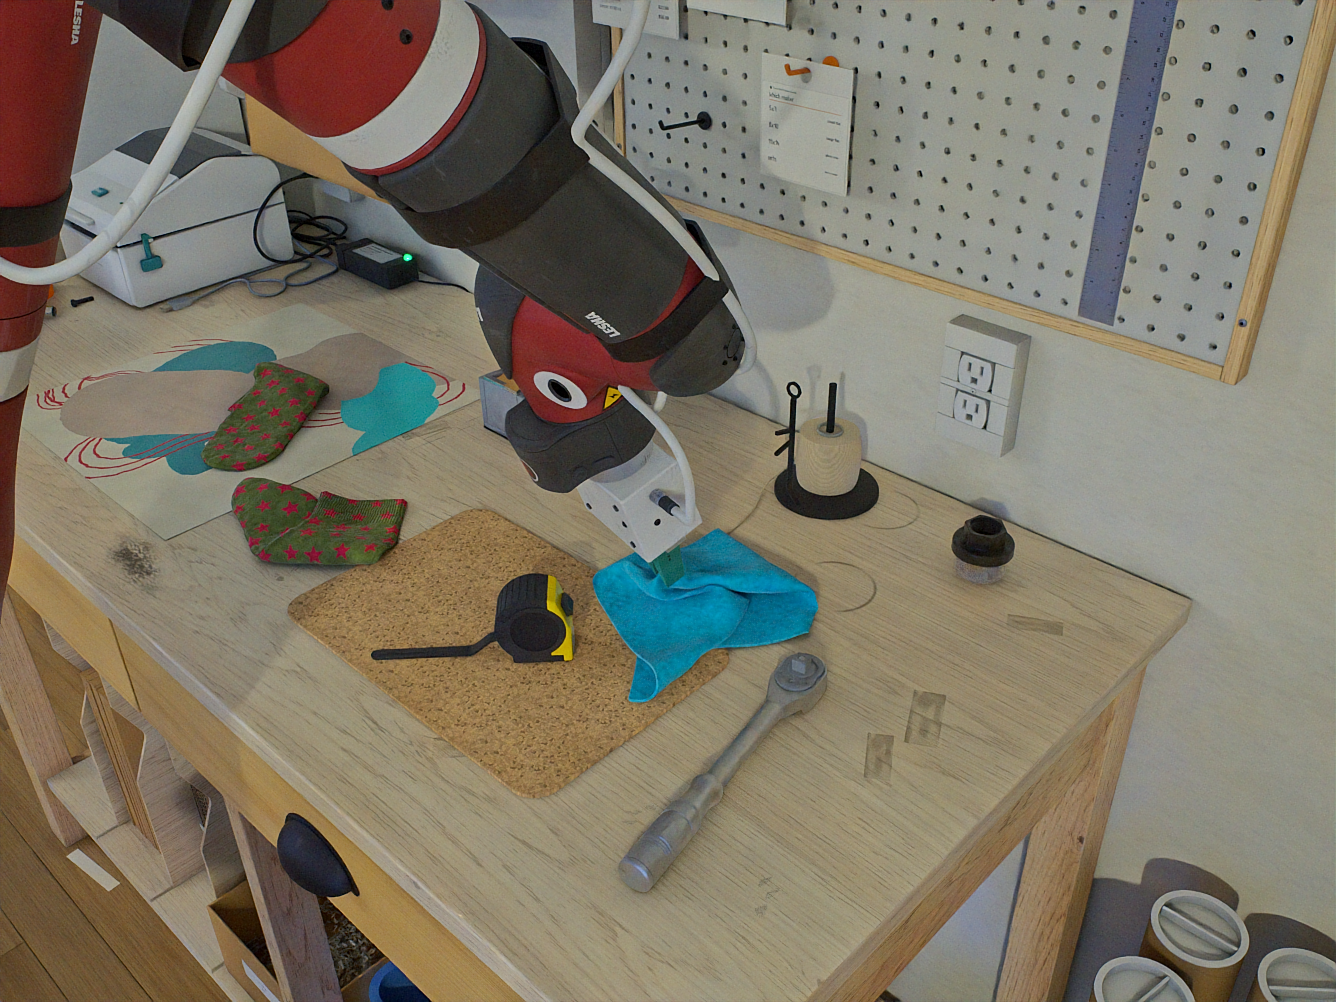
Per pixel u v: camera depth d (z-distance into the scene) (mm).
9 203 595
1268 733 1094
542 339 798
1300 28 829
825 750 931
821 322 1264
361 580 1114
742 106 1191
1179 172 925
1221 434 1010
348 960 1560
